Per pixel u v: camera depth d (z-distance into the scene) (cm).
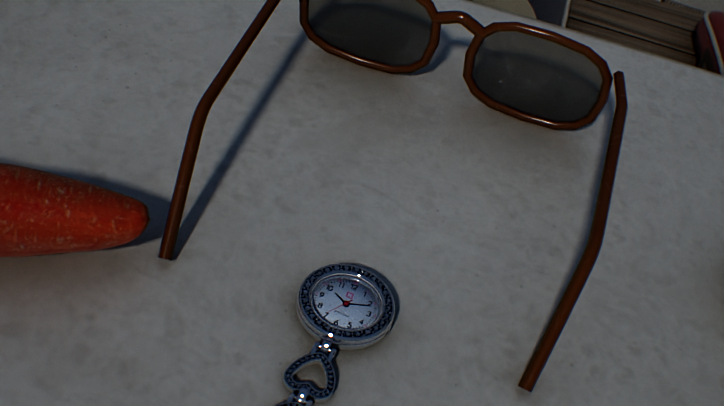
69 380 26.2
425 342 29.7
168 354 27.5
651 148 39.5
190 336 28.2
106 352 27.1
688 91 43.5
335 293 29.8
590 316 31.8
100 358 26.9
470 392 28.6
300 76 38.5
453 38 42.7
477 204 34.9
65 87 35.3
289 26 41.0
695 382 30.5
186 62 37.8
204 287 29.6
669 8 102.0
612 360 30.5
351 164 35.2
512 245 33.6
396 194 34.4
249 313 29.2
